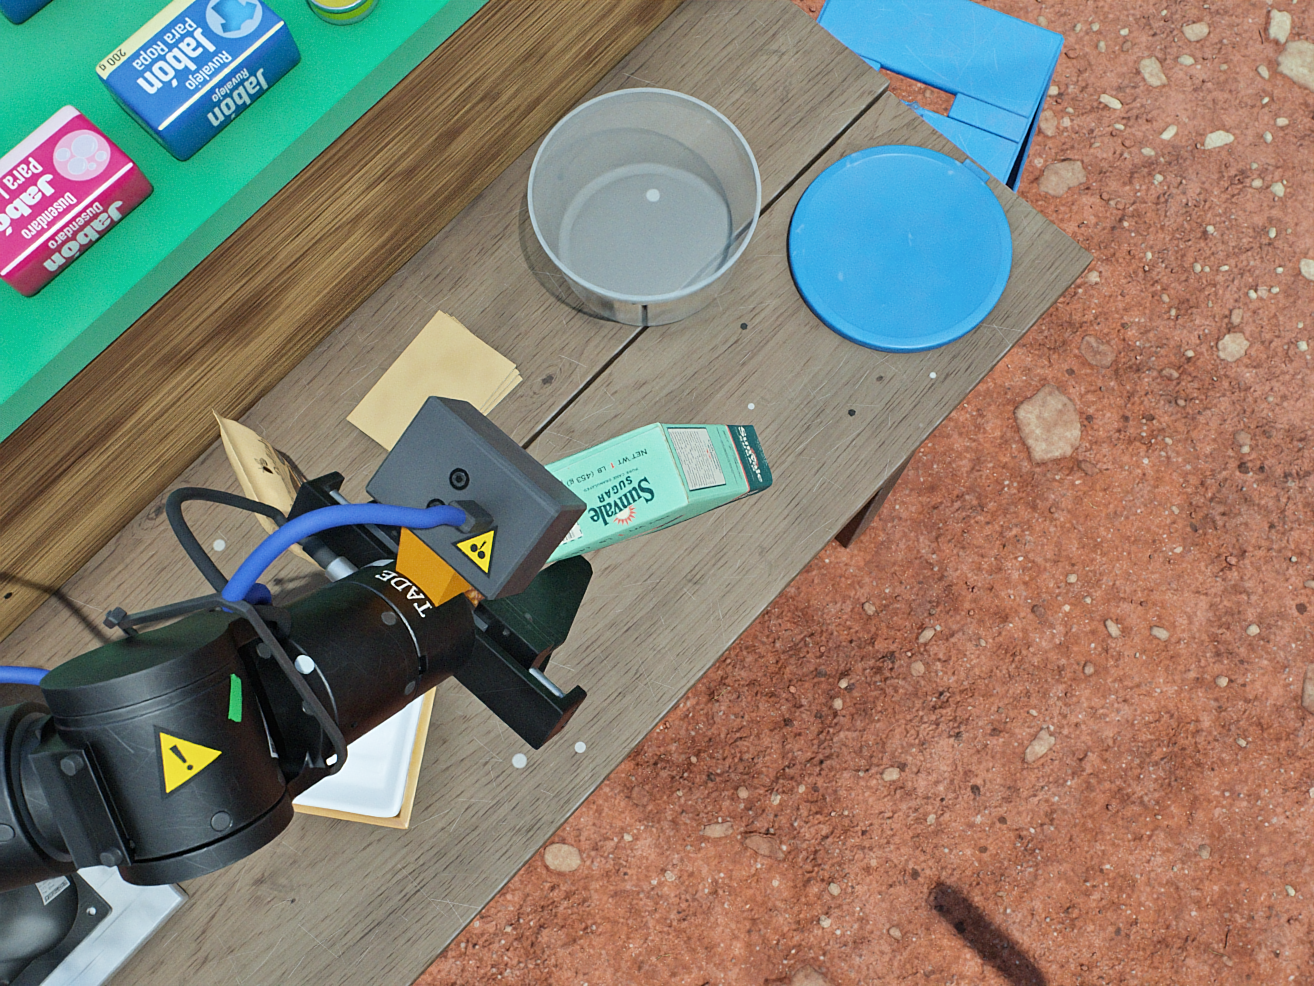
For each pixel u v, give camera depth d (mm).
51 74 672
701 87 886
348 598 416
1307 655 1572
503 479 404
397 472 414
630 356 845
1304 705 1554
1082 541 1604
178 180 660
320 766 393
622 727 793
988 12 1249
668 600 810
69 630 805
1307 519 1612
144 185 647
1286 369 1652
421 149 770
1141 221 1693
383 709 416
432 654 435
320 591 420
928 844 1525
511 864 776
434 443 409
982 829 1527
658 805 1536
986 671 1567
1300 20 1761
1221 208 1698
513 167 873
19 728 349
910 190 861
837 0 1252
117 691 329
